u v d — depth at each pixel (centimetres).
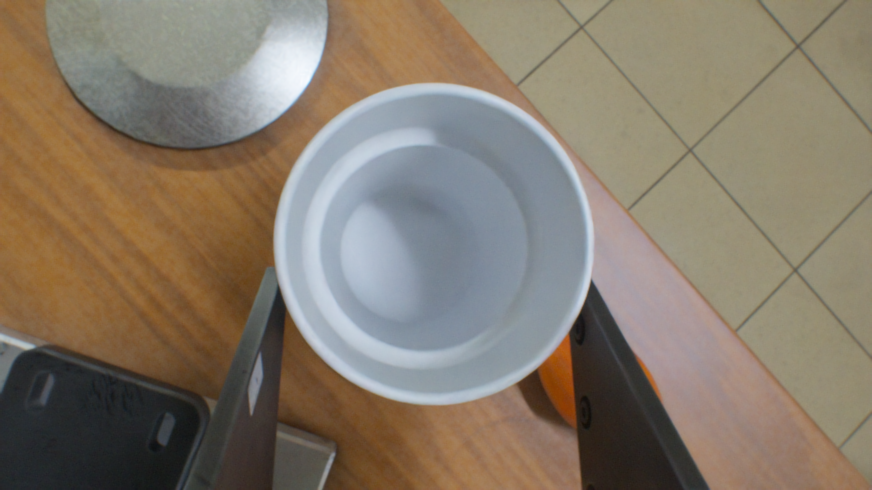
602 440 13.7
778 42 111.3
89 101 24.7
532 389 27.0
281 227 14.2
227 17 24.9
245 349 12.5
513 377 14.6
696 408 27.8
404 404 26.4
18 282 24.9
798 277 110.0
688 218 108.2
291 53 25.4
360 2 26.8
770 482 28.0
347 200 21.6
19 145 25.1
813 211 110.8
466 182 22.0
